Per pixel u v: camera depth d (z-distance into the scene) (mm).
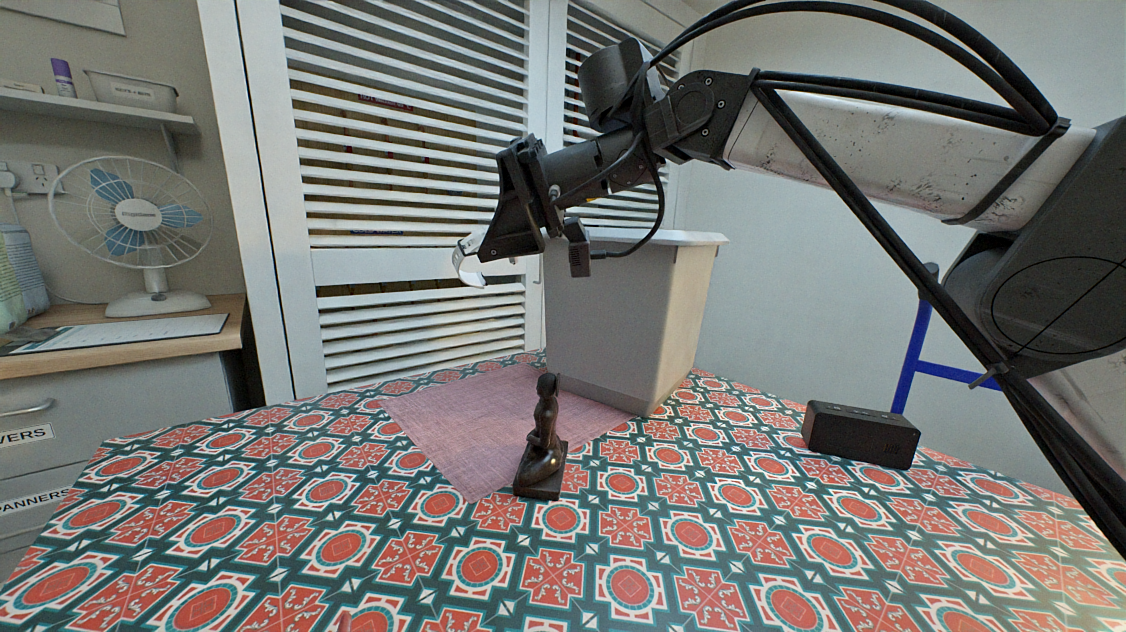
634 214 1579
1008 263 209
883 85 223
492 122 1097
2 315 752
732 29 1521
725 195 1628
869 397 1316
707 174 1681
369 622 323
